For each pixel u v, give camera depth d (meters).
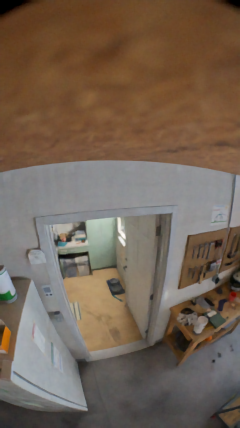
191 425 0.533
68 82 0.092
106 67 0.077
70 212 0.933
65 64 0.064
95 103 0.149
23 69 0.052
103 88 0.113
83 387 1.177
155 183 1.049
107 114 0.190
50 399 0.412
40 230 0.888
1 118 0.120
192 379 1.226
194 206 1.229
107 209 1.005
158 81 0.098
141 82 0.103
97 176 0.912
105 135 0.316
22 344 0.496
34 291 0.917
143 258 1.696
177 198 1.147
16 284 0.850
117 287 3.211
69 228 3.660
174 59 0.061
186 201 1.184
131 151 0.566
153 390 1.161
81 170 0.868
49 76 0.074
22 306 0.680
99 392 1.133
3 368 0.294
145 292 1.732
